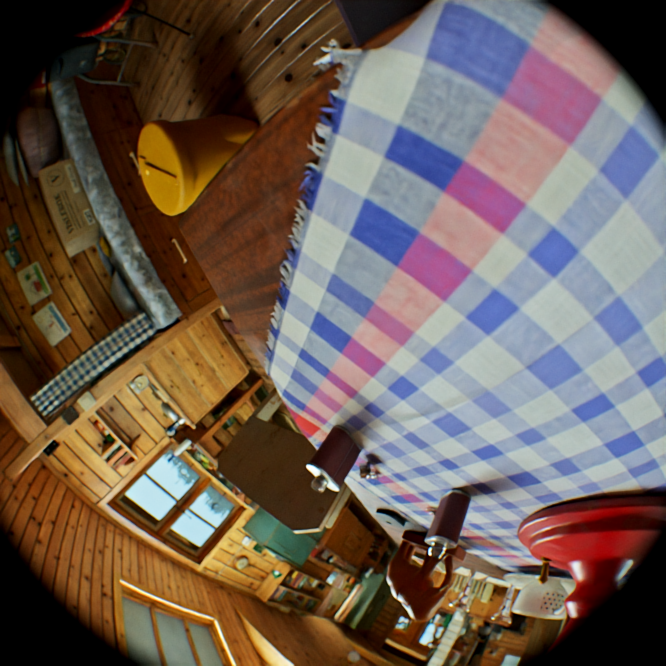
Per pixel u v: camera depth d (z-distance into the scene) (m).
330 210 0.109
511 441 0.124
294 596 2.462
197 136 0.687
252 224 0.141
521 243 0.074
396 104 0.070
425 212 0.088
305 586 2.801
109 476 1.469
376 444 0.210
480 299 0.094
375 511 0.350
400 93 0.066
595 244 0.058
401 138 0.076
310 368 0.194
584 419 0.090
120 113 1.052
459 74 0.053
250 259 0.160
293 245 0.131
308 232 0.122
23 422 0.710
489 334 0.100
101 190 1.033
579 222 0.059
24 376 0.939
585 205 0.055
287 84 0.695
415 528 0.309
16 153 0.728
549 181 0.058
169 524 1.764
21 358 1.025
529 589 0.194
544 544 0.127
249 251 0.156
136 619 0.816
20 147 0.713
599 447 0.090
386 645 2.798
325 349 0.170
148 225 1.284
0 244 0.930
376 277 0.116
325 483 0.196
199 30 0.649
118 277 1.313
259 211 0.132
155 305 1.299
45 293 1.242
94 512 1.274
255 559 2.327
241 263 0.168
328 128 0.084
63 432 0.915
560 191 0.058
